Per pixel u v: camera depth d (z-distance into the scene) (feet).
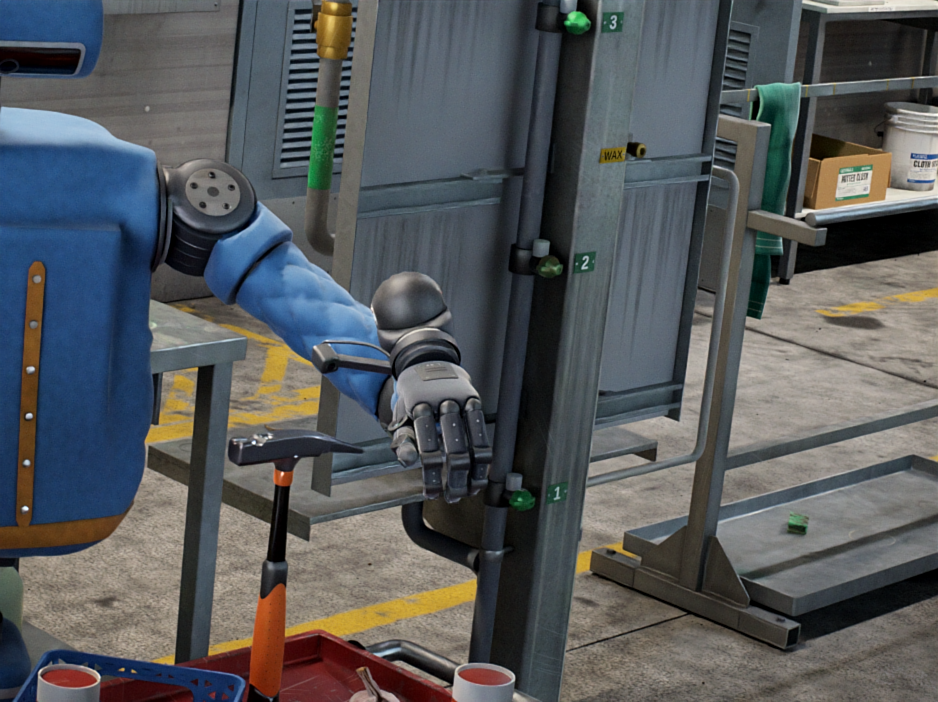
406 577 17.213
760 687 15.867
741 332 16.750
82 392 9.042
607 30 12.364
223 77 23.562
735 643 16.588
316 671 9.205
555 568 12.931
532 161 12.398
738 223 16.577
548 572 12.897
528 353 12.755
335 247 11.888
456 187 12.316
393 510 18.556
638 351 13.596
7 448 8.936
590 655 16.145
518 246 12.487
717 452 16.834
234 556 17.253
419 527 13.113
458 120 12.247
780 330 25.003
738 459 17.066
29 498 8.982
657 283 13.594
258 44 23.739
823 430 17.805
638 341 13.579
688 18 13.335
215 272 9.140
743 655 16.388
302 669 9.210
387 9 11.761
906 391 23.215
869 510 19.028
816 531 18.428
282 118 24.119
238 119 23.739
